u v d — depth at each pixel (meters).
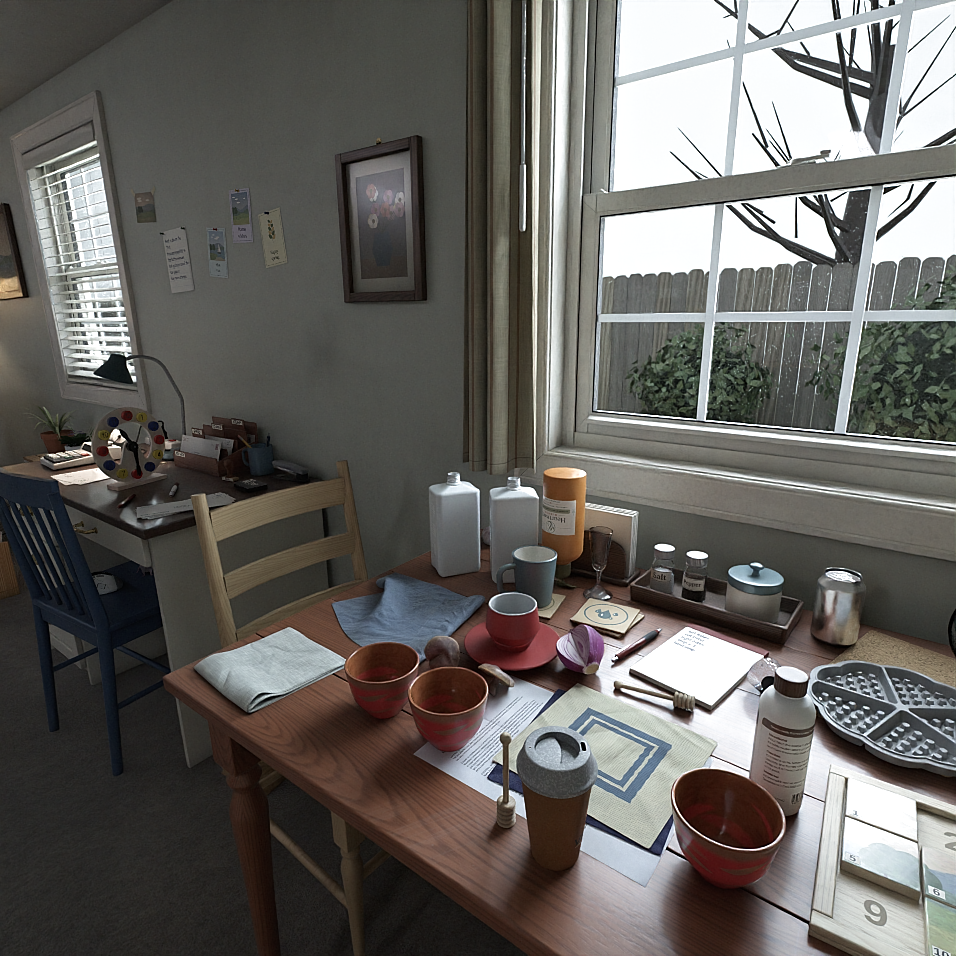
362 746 0.754
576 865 0.588
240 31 1.758
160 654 2.340
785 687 0.611
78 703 2.058
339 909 1.331
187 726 1.725
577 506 1.110
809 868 0.581
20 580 3.037
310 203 1.741
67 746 1.852
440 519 1.198
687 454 1.298
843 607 0.932
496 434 1.317
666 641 0.968
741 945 0.512
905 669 0.860
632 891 0.561
